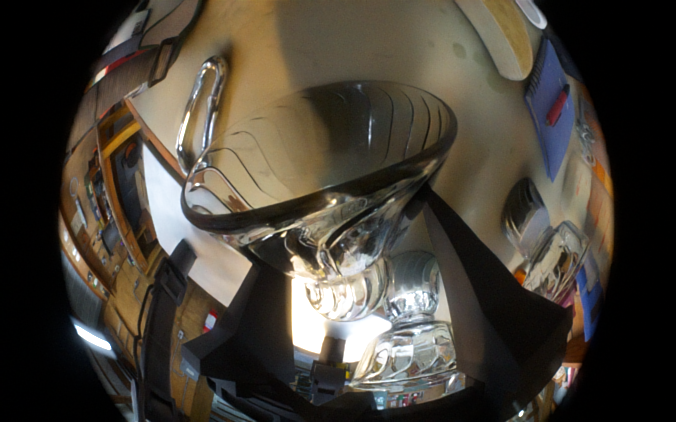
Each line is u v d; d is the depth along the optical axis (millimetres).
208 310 2015
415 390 2491
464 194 115
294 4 54
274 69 87
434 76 75
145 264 1280
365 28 65
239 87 94
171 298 193
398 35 64
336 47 76
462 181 109
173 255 253
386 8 52
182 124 98
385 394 2231
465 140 92
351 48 75
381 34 66
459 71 66
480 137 87
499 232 125
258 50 77
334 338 397
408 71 78
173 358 1064
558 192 65
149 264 1424
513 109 61
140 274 1270
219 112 105
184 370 1057
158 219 279
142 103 80
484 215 120
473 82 66
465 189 112
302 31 69
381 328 330
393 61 76
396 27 60
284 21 64
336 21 64
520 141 72
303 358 4185
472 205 118
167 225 277
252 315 64
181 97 92
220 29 58
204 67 71
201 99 97
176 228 270
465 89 72
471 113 80
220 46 69
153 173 195
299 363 4980
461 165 103
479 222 125
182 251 272
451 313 58
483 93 67
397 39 66
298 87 94
